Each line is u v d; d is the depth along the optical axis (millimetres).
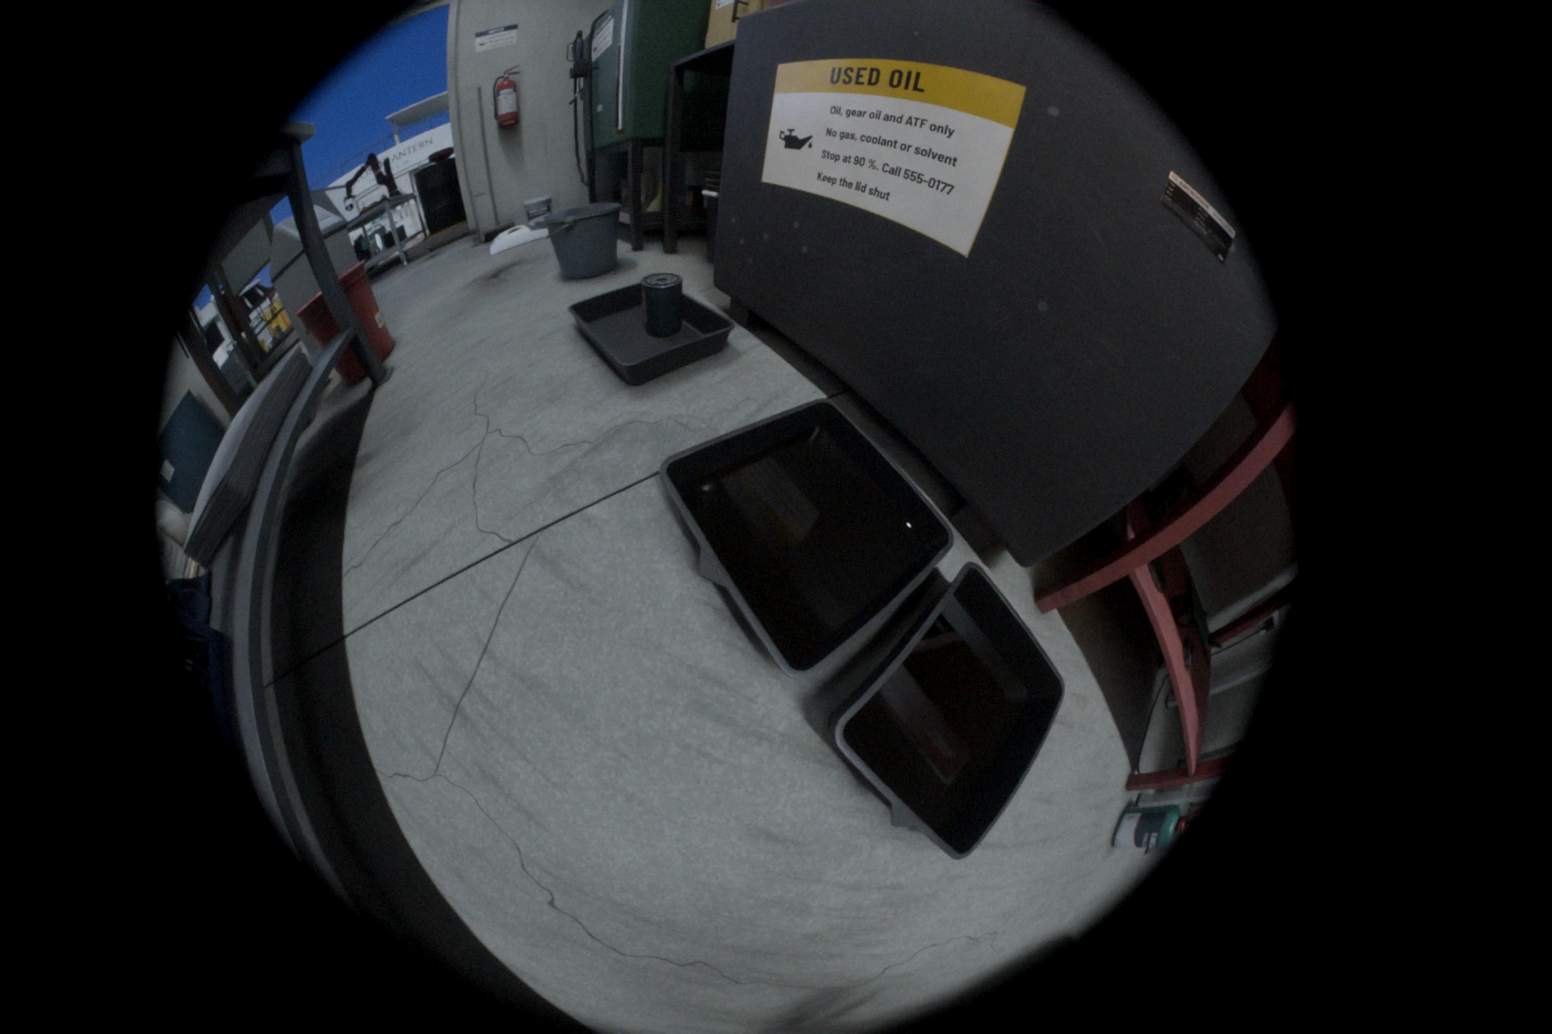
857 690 311
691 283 907
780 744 290
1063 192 109
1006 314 256
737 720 305
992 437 345
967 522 451
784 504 425
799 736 296
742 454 460
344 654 218
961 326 317
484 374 600
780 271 537
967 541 463
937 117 157
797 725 304
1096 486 222
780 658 273
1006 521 364
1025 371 267
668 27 298
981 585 337
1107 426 190
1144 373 126
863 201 323
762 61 228
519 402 552
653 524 437
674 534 432
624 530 428
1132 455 166
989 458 361
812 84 223
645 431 531
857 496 443
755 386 622
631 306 769
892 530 416
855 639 286
